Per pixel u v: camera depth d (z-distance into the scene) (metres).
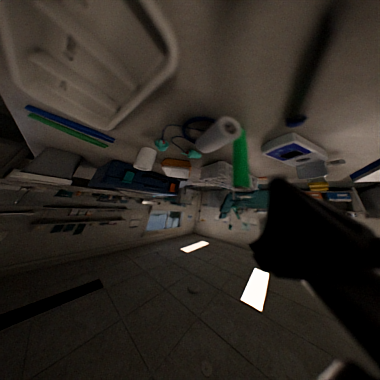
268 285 1.871
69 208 1.934
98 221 2.242
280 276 0.101
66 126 0.230
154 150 0.296
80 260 2.102
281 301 1.562
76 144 0.309
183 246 3.276
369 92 0.120
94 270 1.847
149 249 2.860
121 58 0.109
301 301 1.595
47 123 0.212
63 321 1.074
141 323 1.119
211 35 0.090
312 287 0.091
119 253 2.507
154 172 0.511
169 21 0.085
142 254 2.559
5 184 1.629
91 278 1.668
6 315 1.072
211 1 0.075
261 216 3.673
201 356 0.914
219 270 2.194
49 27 0.093
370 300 0.071
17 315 1.080
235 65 0.108
